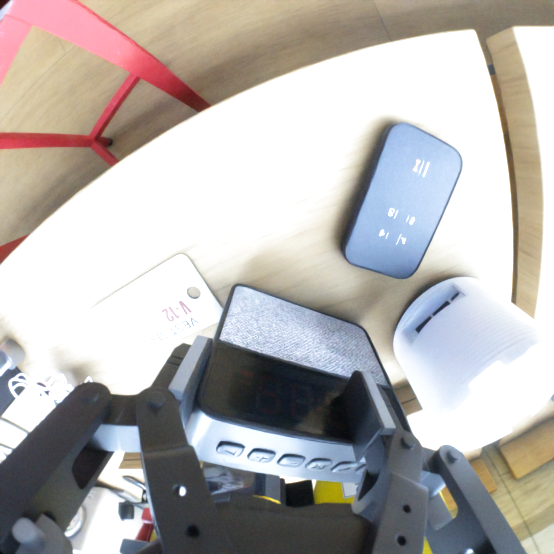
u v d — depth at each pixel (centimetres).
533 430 32.7
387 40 72.4
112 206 15.5
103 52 18.9
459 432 13.6
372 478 7.7
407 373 17.7
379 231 15.6
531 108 12.8
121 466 26.6
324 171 15.1
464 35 10.8
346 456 9.8
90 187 14.8
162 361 21.5
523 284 21.7
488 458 34.7
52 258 16.9
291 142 14.3
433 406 13.5
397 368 22.5
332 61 12.1
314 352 14.4
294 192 15.6
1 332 20.3
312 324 17.1
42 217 97.4
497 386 11.7
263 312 16.0
